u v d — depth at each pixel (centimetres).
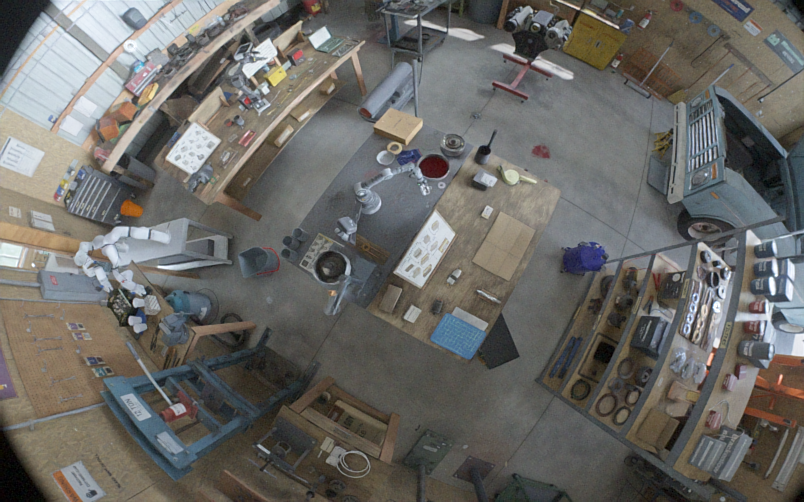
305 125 286.2
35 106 94.4
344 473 131.3
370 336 235.3
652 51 248.3
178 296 199.8
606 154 274.7
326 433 137.8
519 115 285.5
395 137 175.6
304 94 206.4
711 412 64.6
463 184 173.0
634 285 186.9
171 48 209.8
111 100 187.8
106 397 71.9
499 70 303.8
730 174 139.3
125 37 150.3
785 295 62.3
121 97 194.0
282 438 135.2
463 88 295.1
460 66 305.1
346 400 207.8
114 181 234.7
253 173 249.5
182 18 199.4
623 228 254.3
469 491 198.3
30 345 57.3
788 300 62.0
